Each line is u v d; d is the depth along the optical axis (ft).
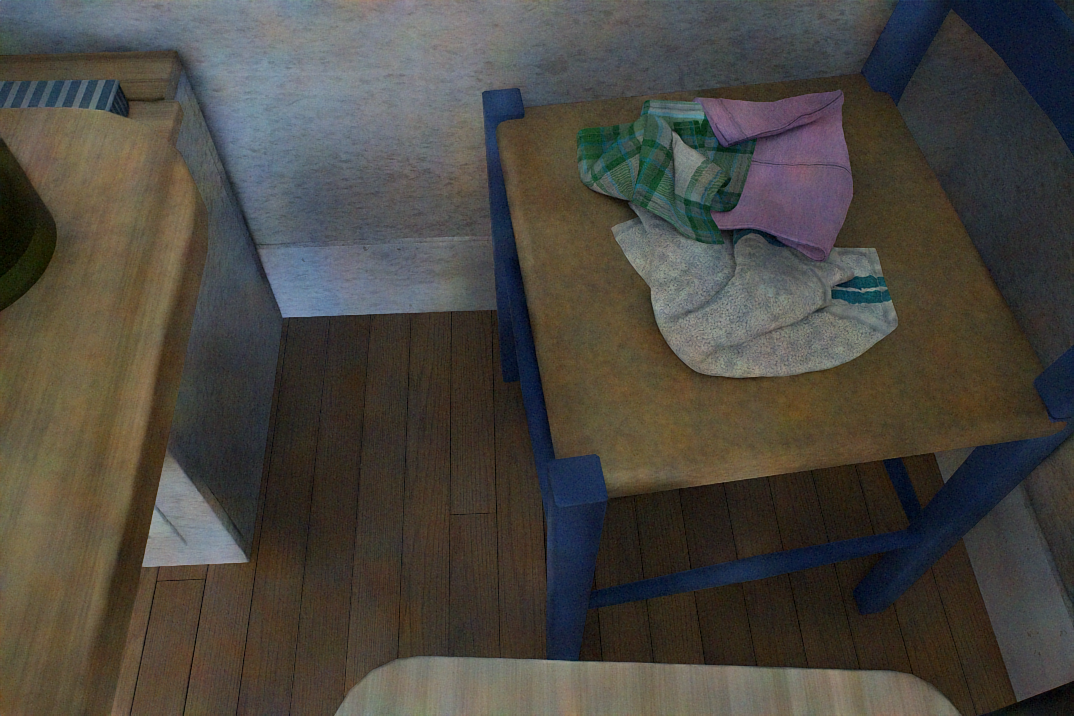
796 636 3.300
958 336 2.237
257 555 3.472
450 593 3.386
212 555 3.371
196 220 1.170
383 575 3.424
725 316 2.044
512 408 3.844
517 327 3.041
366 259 3.803
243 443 3.426
